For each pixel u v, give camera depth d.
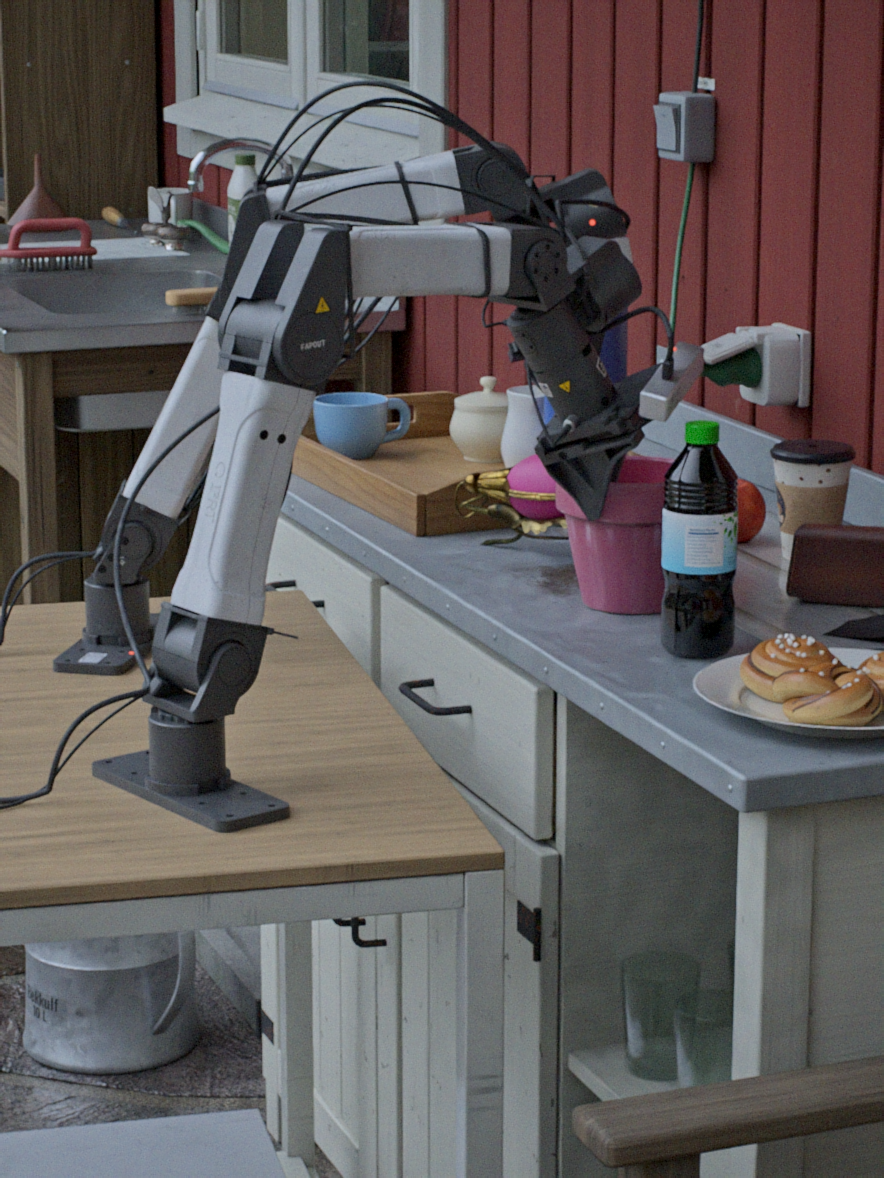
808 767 2.115
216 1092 3.620
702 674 2.289
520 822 2.561
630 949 2.570
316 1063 3.238
